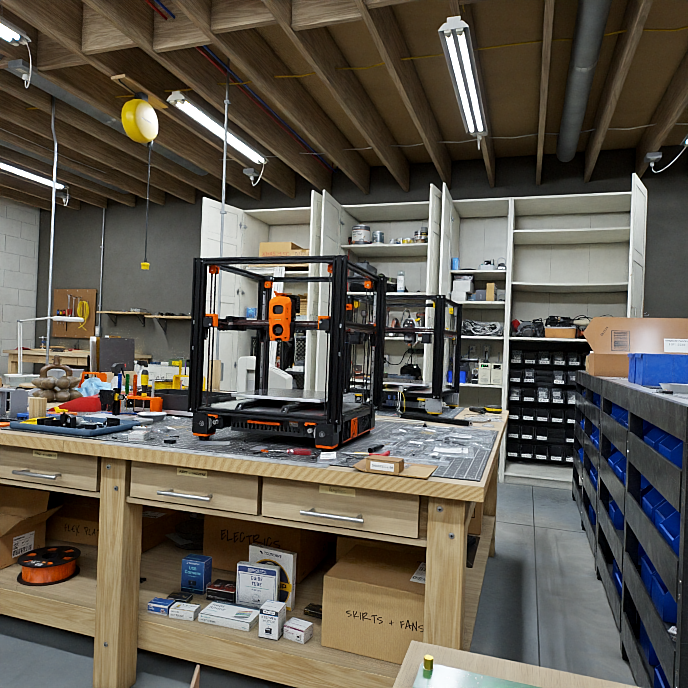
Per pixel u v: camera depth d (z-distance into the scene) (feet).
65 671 5.780
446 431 6.911
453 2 8.091
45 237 22.616
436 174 17.600
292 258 5.306
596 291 15.760
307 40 9.592
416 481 4.315
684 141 12.974
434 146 14.354
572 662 6.309
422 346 17.572
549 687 0.999
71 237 22.192
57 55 10.463
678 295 15.411
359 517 4.555
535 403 16.445
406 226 17.799
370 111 13.391
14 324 21.773
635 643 5.665
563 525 11.418
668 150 15.547
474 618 5.800
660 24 9.947
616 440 7.232
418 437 6.347
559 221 16.348
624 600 6.384
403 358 17.759
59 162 16.185
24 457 5.780
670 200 15.511
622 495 6.655
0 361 21.252
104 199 21.508
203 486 5.098
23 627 6.621
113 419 6.000
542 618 7.338
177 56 10.461
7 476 5.849
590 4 8.214
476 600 6.224
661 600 5.375
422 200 17.728
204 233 16.178
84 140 15.275
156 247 20.903
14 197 20.770
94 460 5.494
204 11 8.934
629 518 6.173
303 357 17.880
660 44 10.578
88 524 7.457
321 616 5.657
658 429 6.245
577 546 10.184
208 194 20.226
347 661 4.929
